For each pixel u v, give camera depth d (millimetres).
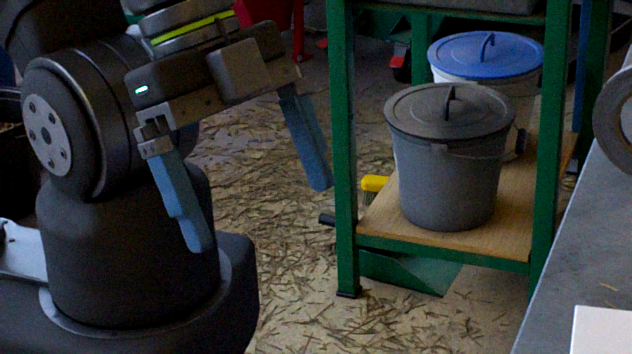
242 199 2817
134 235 896
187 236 753
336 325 2331
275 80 778
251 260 1025
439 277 2469
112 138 840
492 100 2282
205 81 744
